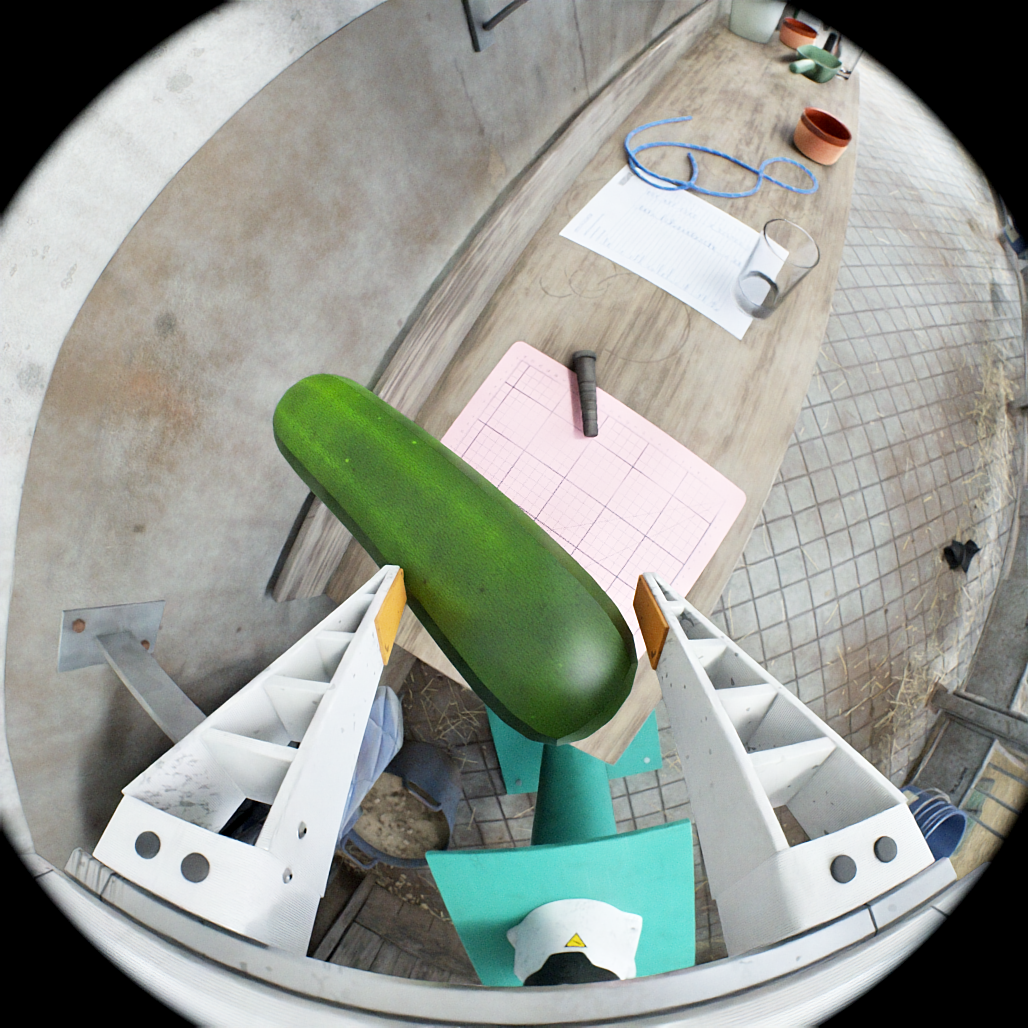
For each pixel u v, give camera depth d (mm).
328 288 254
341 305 277
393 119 193
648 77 397
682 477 406
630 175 433
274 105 124
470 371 444
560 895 406
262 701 65
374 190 229
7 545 111
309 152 165
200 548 263
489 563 102
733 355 407
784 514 1181
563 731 89
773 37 408
